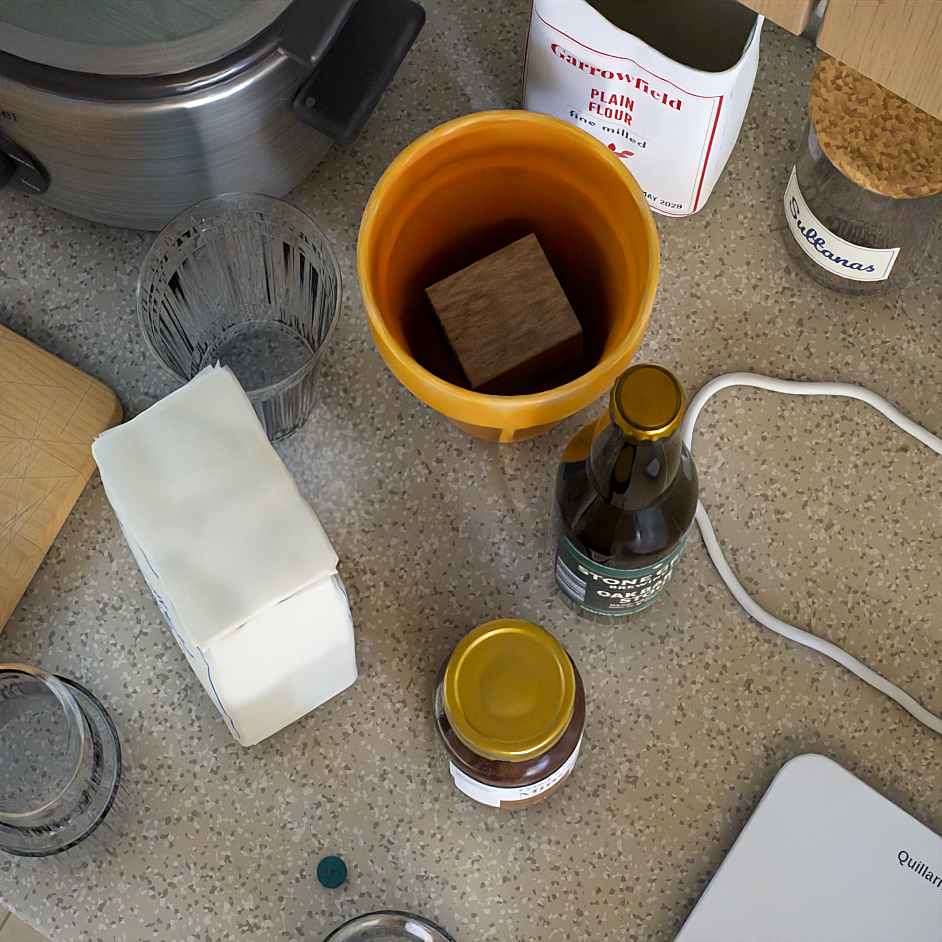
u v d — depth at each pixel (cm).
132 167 103.9
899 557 108.1
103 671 106.1
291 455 109.5
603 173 101.7
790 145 115.0
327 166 114.4
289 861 103.4
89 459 107.6
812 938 100.6
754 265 112.8
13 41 97.7
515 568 107.8
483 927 102.5
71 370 108.9
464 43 116.7
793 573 107.8
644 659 106.5
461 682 95.5
